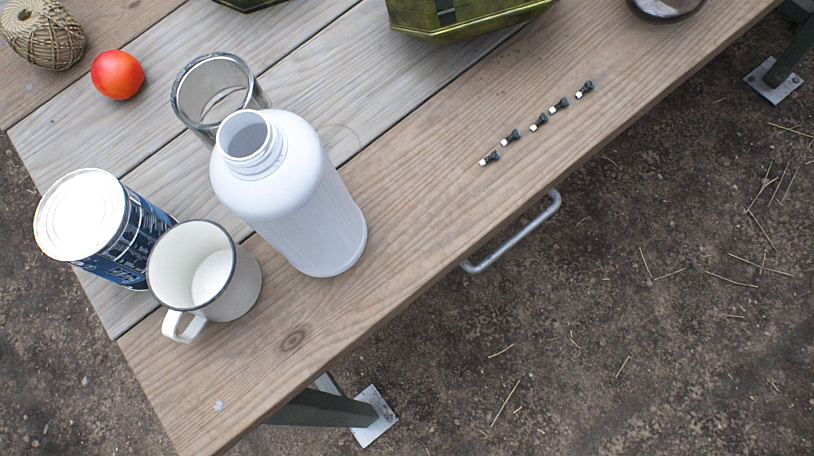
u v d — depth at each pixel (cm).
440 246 57.1
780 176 134.6
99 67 64.4
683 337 126.2
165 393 56.2
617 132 60.0
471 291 136.3
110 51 65.4
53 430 139.9
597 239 136.0
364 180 60.6
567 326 130.6
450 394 129.4
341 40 67.0
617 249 134.6
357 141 62.3
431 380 131.0
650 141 142.1
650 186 138.3
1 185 166.1
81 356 145.2
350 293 56.8
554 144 58.9
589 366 127.1
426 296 137.5
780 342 123.1
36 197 162.9
